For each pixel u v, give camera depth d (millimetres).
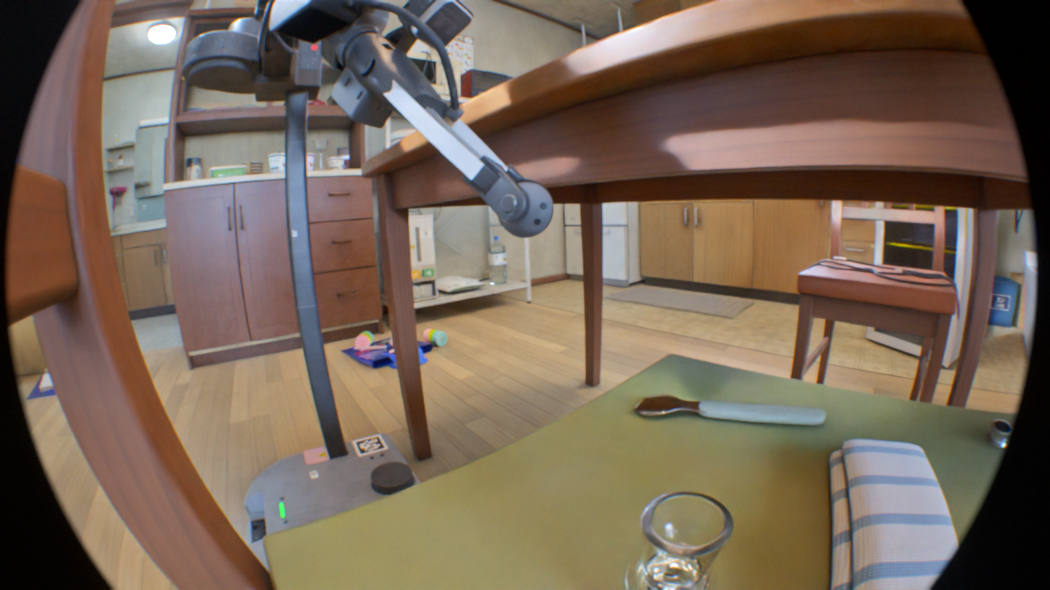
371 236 1810
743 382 265
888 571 54
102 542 274
